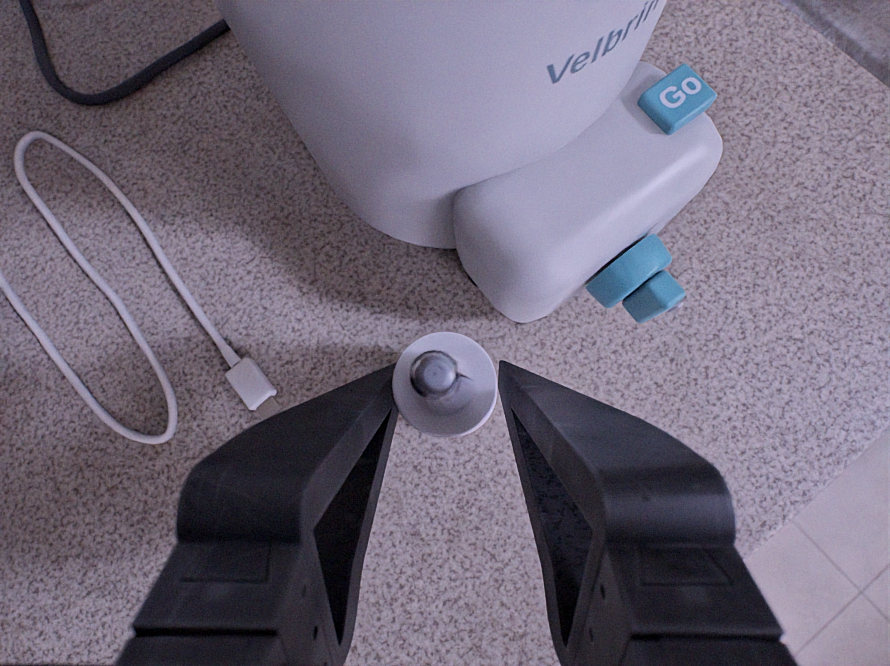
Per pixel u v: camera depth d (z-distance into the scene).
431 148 0.117
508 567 0.179
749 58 0.208
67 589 0.191
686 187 0.134
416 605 0.180
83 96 0.226
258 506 0.069
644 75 0.136
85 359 0.208
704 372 0.186
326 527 0.105
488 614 0.177
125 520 0.194
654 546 0.069
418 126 0.108
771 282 0.190
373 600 0.181
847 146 0.198
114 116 0.228
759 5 0.212
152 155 0.223
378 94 0.099
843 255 0.190
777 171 0.198
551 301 0.149
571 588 0.096
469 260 0.161
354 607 0.102
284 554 0.069
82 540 0.194
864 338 0.184
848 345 0.184
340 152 0.133
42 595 0.191
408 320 0.199
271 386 0.195
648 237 0.146
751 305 0.189
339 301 0.203
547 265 0.130
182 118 0.225
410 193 0.143
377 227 0.189
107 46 0.236
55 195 0.223
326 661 0.084
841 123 0.199
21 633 0.189
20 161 0.225
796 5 0.208
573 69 0.100
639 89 0.134
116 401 0.203
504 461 0.186
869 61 0.201
